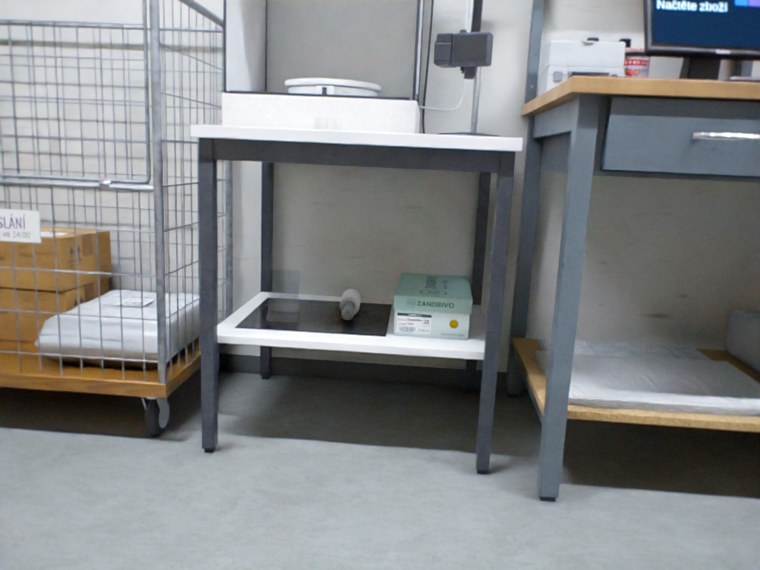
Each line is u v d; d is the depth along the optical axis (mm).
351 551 1170
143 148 1969
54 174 2005
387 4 1819
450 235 1949
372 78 1860
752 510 1375
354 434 1660
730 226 1882
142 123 1954
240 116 1532
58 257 1727
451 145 1321
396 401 1897
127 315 1647
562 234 1286
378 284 1994
